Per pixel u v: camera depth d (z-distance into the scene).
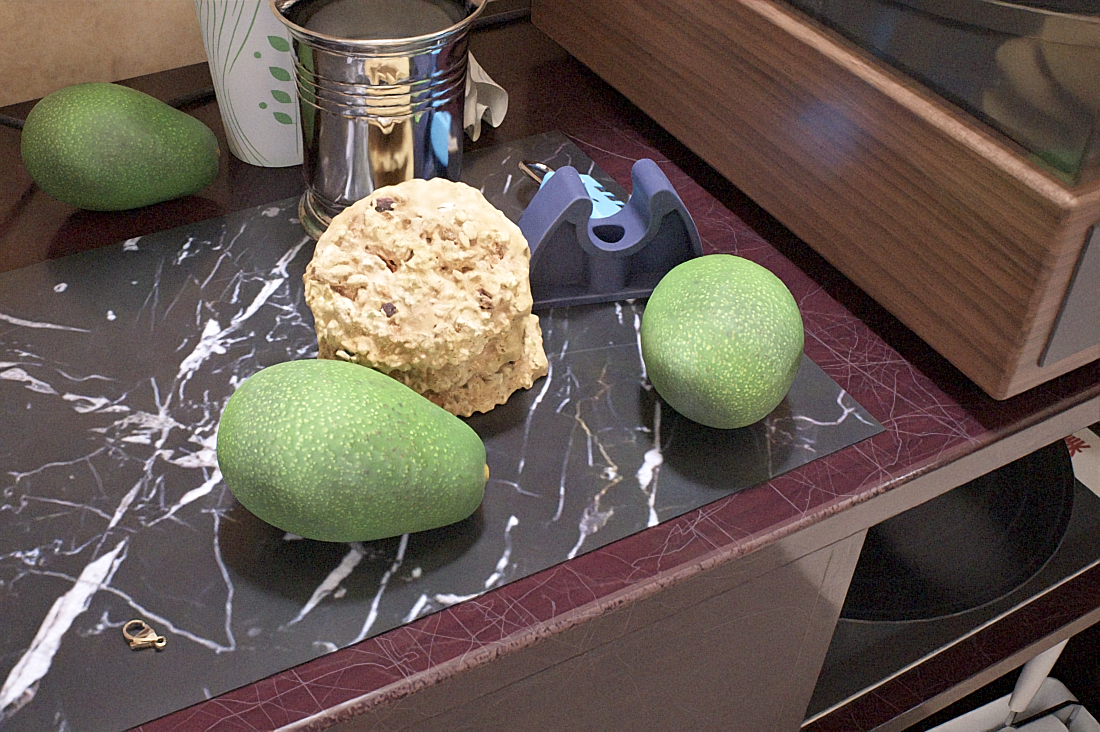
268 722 0.344
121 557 0.392
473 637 0.368
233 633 0.368
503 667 0.369
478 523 0.403
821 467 0.423
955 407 0.446
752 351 0.397
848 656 0.605
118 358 0.471
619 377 0.461
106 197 0.528
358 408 0.366
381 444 0.364
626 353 0.472
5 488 0.416
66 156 0.515
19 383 0.460
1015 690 0.860
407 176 0.502
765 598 0.438
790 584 0.441
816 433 0.435
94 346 0.477
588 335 0.481
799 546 0.410
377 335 0.409
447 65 0.482
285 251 0.527
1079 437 0.728
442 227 0.430
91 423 0.442
